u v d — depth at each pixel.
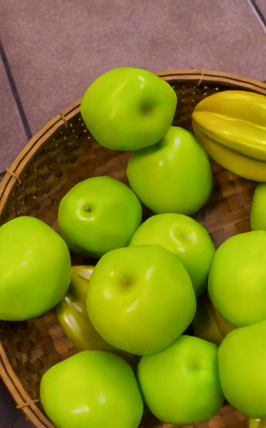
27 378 0.447
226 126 0.441
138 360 0.450
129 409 0.378
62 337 0.498
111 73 0.428
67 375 0.380
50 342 0.495
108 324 0.359
